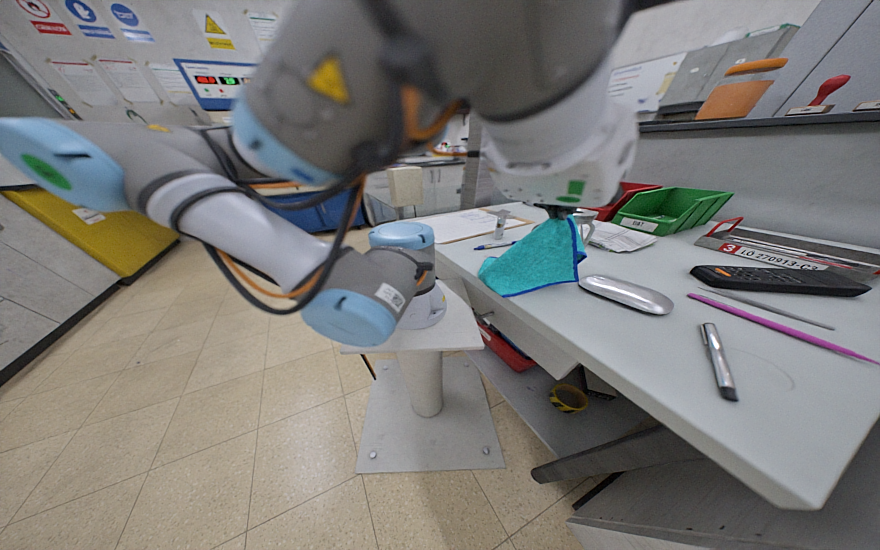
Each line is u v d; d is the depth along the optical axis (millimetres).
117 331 1288
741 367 232
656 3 129
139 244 1895
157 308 1467
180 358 1101
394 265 243
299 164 115
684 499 341
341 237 160
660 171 669
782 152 492
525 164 159
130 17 1593
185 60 1387
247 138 108
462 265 447
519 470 679
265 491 660
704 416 194
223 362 1070
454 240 555
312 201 154
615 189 186
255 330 1253
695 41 2263
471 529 580
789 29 1659
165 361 1088
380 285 212
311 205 159
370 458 710
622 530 362
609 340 269
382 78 82
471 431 766
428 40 73
